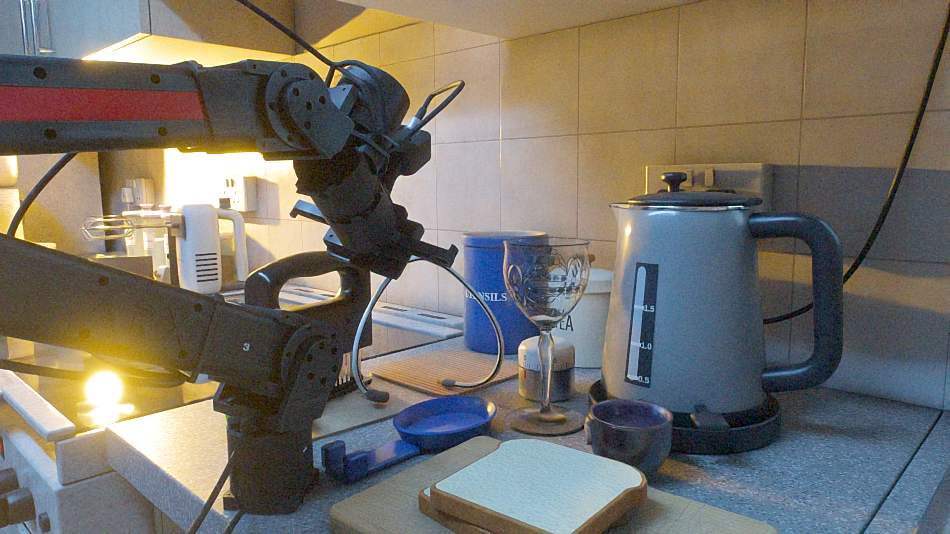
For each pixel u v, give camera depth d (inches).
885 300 26.90
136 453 22.75
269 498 18.25
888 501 18.70
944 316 25.55
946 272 25.37
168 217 63.19
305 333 18.61
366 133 20.24
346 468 19.82
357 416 25.50
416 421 24.48
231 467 16.84
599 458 17.87
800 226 21.78
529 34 37.79
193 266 53.36
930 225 25.58
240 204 62.29
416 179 46.37
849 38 26.88
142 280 14.86
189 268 53.37
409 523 16.54
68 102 13.33
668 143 32.85
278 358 18.07
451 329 40.17
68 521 24.80
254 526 17.67
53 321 13.32
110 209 93.04
